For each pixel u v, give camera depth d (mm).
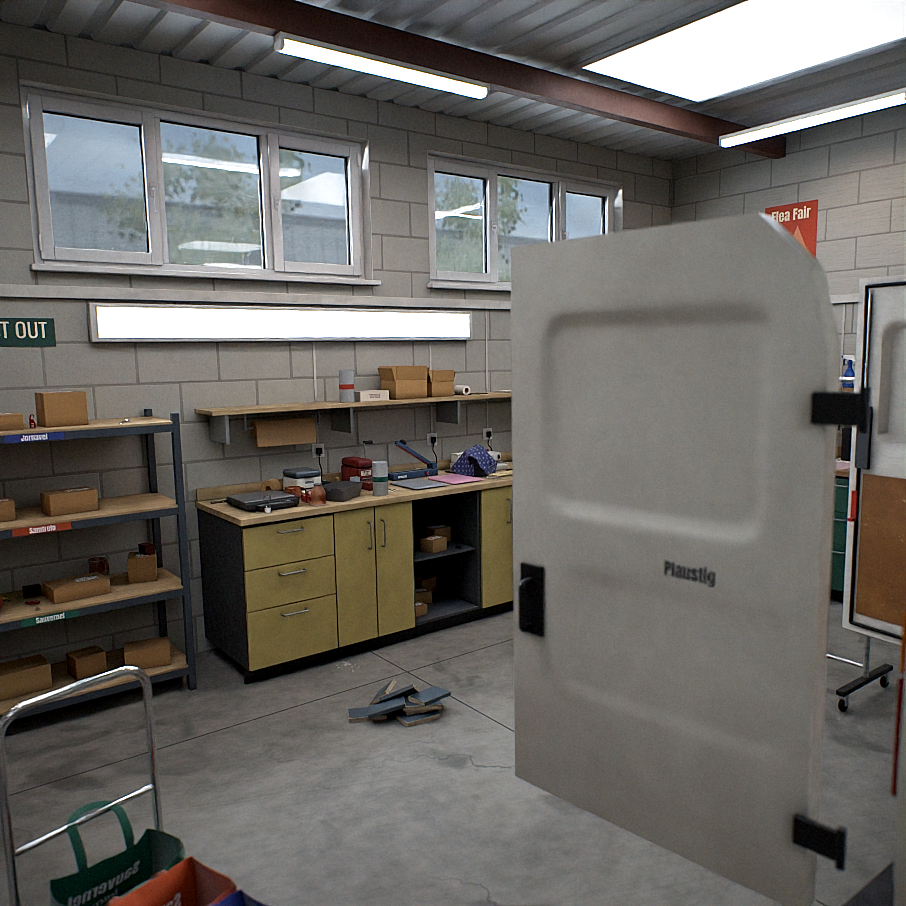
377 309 5012
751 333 1526
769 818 1593
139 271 4106
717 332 1574
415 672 4234
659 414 1685
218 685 4111
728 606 1609
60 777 3233
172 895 2021
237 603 4100
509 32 3920
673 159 6643
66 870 2643
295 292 4714
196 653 4555
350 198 4954
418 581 5249
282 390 4723
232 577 4123
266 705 3866
